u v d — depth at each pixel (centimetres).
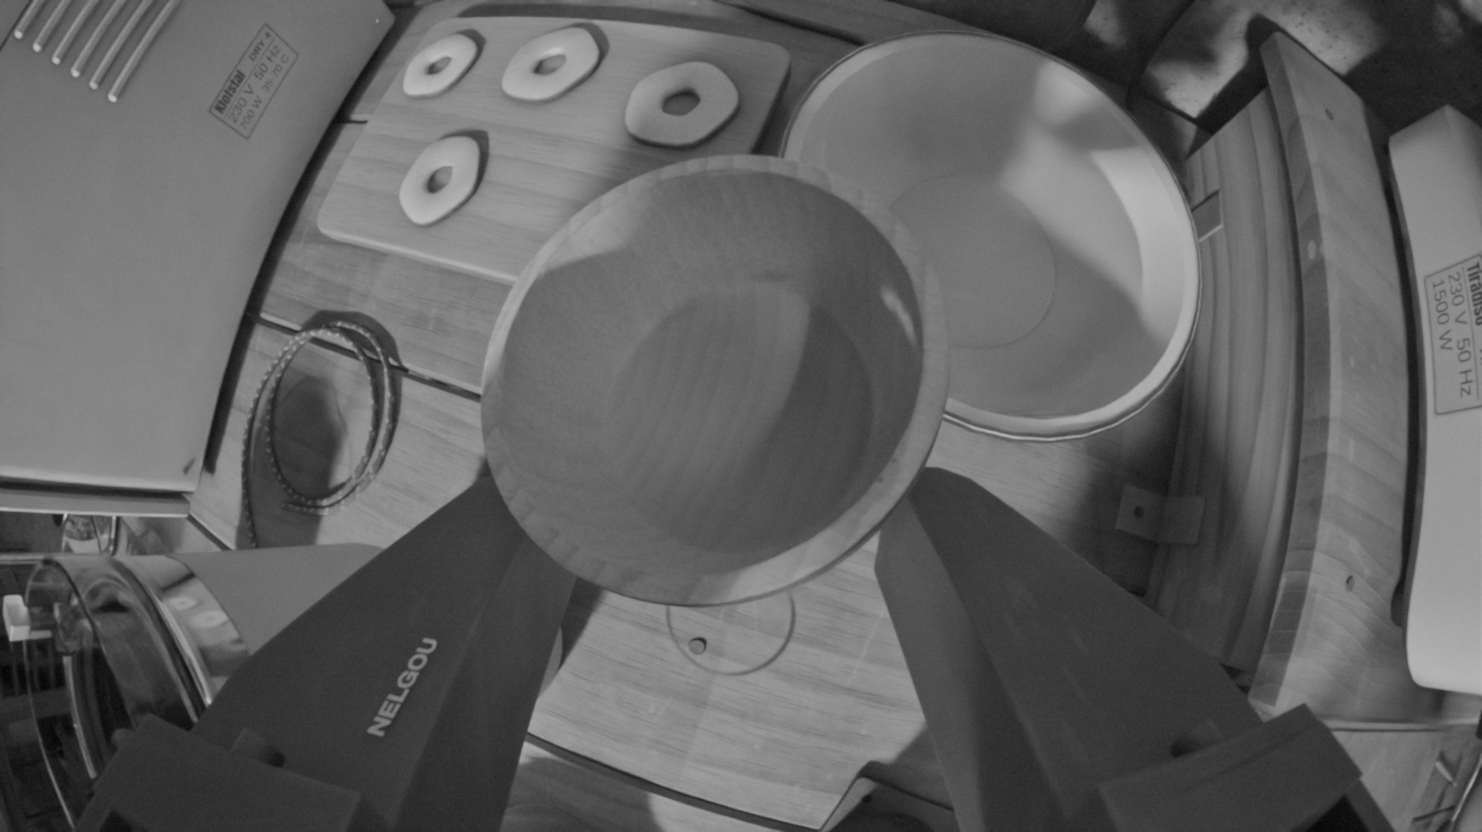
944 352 6.6
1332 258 12.4
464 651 5.7
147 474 20.6
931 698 7.5
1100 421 17.1
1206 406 21.5
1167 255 18.8
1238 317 19.7
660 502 10.0
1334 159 12.8
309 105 25.2
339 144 29.1
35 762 71.4
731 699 23.6
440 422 26.0
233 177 21.8
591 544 7.7
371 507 25.7
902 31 27.3
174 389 21.9
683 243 9.9
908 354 8.2
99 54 9.2
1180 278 18.0
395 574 6.8
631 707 23.8
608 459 10.4
